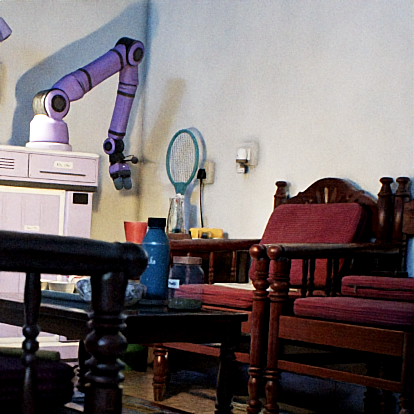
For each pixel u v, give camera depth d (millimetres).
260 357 3224
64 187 3745
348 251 3279
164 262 2695
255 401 3243
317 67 3829
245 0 4176
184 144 4543
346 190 3628
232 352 2548
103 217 4755
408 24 3457
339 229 3520
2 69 4383
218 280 4069
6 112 4416
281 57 3997
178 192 4353
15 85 4426
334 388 3762
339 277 3468
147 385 4108
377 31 3575
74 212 3778
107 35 4660
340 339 2927
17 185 3630
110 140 4243
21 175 3627
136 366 4581
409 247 3466
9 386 1235
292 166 3952
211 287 3518
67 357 3829
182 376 4420
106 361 1239
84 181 3785
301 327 3064
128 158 4798
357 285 3152
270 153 4059
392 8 3516
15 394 1238
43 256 1159
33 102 3918
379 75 3570
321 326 2992
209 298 3460
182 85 4550
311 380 3864
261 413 3506
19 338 3723
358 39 3652
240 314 2531
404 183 3417
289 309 3370
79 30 4575
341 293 3516
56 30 4510
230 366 2553
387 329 2779
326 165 3795
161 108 4690
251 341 3234
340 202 3662
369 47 3608
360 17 3642
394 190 3519
